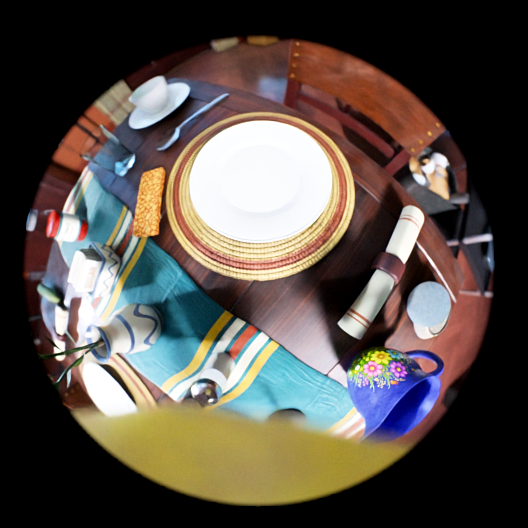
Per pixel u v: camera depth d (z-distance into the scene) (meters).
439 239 0.203
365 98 0.249
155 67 0.849
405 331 0.210
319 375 0.219
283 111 0.221
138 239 0.237
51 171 0.598
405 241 0.174
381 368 0.142
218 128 0.225
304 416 0.216
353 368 0.184
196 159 0.208
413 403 0.121
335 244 0.215
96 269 0.197
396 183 0.209
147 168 0.239
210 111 0.231
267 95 0.966
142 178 0.221
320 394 0.218
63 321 0.232
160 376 0.237
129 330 0.163
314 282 0.221
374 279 0.187
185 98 0.235
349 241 0.217
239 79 0.982
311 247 0.216
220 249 0.225
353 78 0.215
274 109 0.222
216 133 0.225
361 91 0.237
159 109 0.228
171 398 0.237
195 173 0.209
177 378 0.235
